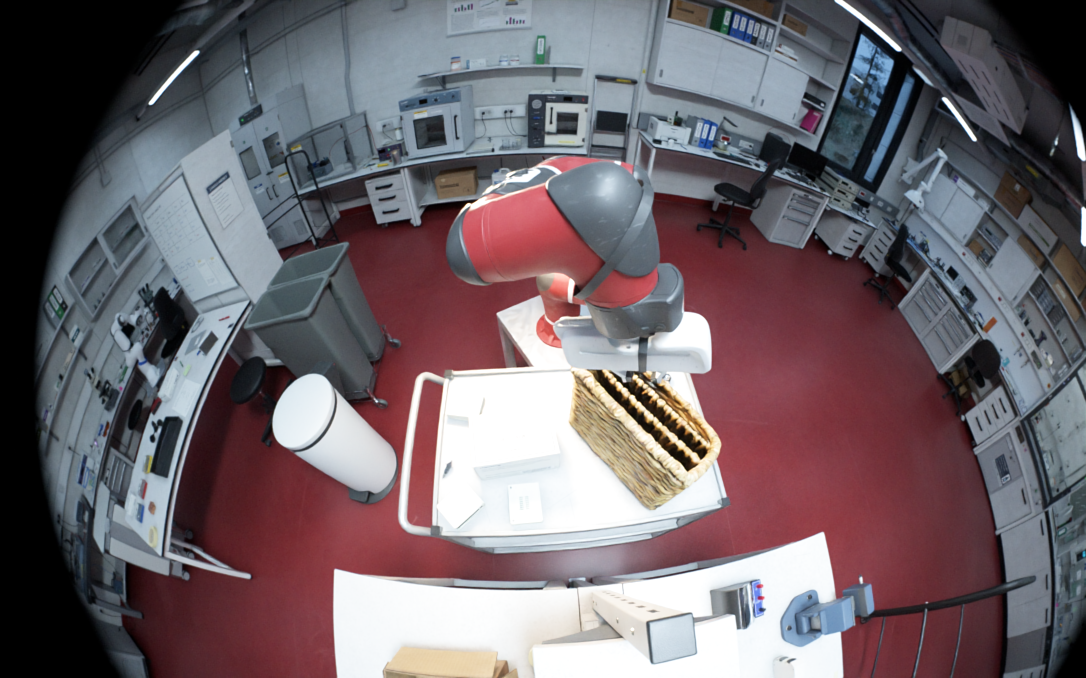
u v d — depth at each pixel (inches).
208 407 57.31
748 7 50.84
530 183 14.84
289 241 105.37
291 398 37.67
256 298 49.37
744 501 63.41
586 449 32.82
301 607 38.08
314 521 50.02
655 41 73.95
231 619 27.62
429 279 95.17
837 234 131.55
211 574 31.50
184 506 37.24
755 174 128.43
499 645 19.76
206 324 41.74
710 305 98.91
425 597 21.15
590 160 20.90
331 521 51.10
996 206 49.84
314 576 43.18
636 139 116.27
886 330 110.01
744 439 72.33
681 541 58.07
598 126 107.46
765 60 70.25
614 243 9.41
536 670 10.08
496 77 86.42
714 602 22.28
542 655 10.54
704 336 14.13
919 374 96.58
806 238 130.45
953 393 88.92
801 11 44.81
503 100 95.81
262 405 59.19
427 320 84.93
